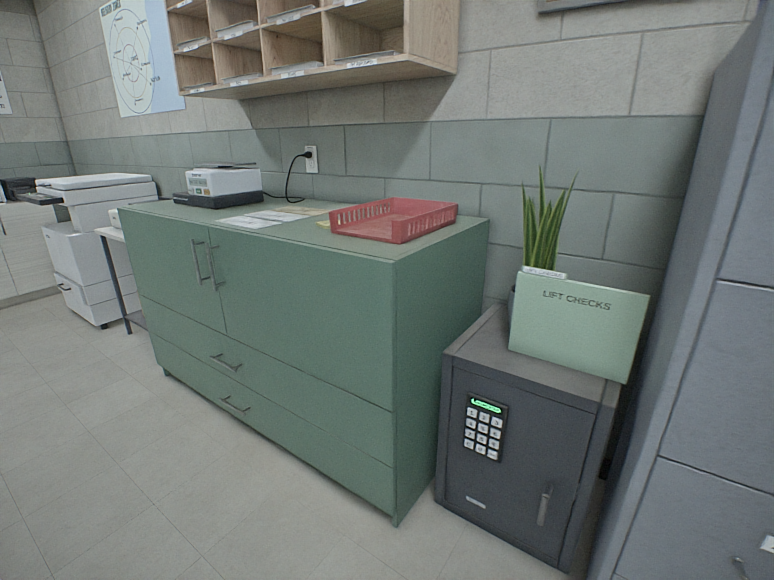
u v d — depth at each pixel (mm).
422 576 1060
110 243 2407
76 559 1091
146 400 1806
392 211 1365
